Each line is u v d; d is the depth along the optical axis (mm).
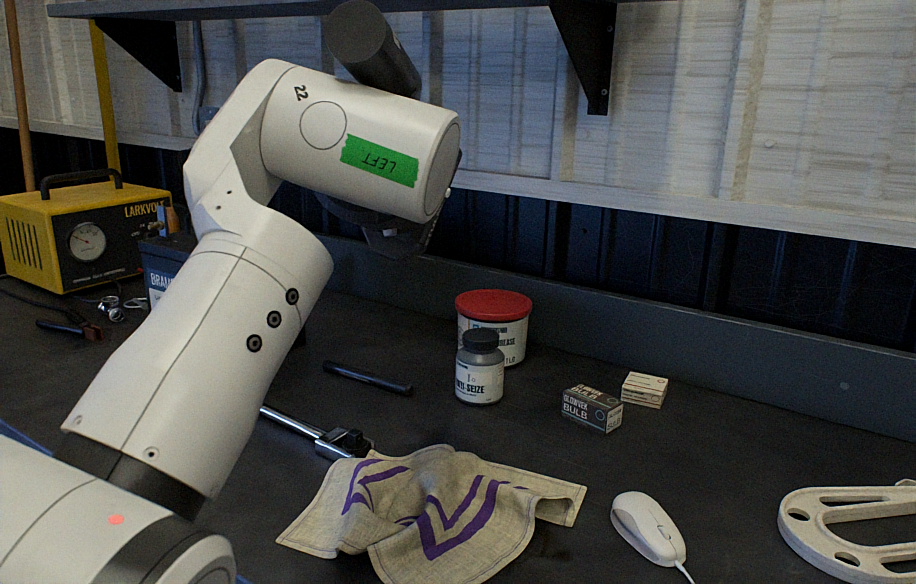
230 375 291
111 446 263
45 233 1134
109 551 215
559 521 615
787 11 759
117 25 1268
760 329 821
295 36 1197
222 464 288
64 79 1678
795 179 793
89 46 1581
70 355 957
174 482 271
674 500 652
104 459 263
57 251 1143
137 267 1271
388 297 1168
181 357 283
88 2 1164
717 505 646
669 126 862
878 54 721
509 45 965
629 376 867
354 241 1192
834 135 762
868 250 769
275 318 310
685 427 785
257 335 303
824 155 772
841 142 760
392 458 713
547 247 988
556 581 548
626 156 906
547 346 1006
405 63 398
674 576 555
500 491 619
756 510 639
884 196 748
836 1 728
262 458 714
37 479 236
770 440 759
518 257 1043
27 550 212
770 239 827
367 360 952
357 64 358
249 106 357
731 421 799
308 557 572
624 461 716
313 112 358
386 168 351
